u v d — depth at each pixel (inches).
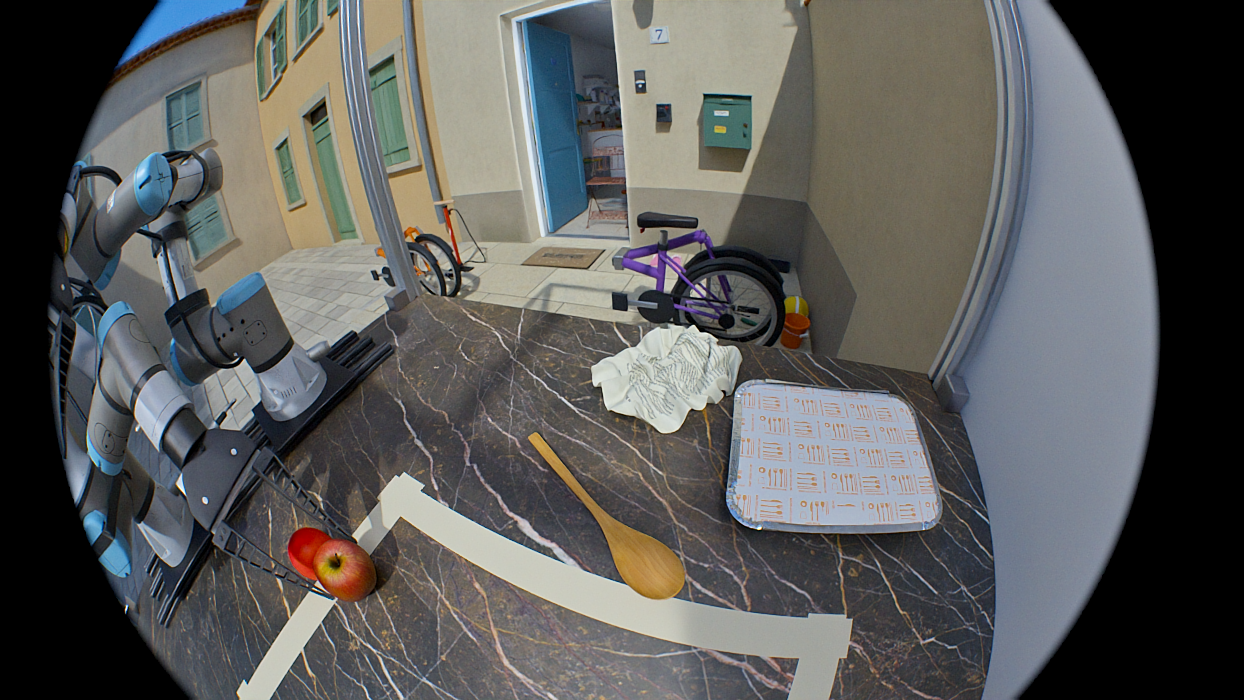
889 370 15.25
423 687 5.55
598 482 12.53
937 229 18.38
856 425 11.19
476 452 14.00
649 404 14.90
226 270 159.42
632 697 5.83
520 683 6.23
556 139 118.54
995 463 7.44
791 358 17.21
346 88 16.32
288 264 175.61
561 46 105.87
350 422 15.55
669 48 69.36
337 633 6.36
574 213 143.59
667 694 5.80
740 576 8.75
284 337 14.14
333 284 119.50
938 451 10.35
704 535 10.24
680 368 16.05
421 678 5.83
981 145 10.31
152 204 3.56
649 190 96.32
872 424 11.04
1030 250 6.27
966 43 7.13
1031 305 6.43
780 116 69.80
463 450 14.10
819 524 8.38
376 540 10.11
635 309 79.04
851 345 39.23
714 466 12.56
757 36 58.94
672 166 89.58
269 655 4.02
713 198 90.44
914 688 2.84
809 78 60.32
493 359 19.43
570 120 125.44
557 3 72.56
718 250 55.74
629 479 12.53
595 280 92.90
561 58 107.94
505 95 92.43
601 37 165.63
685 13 61.48
